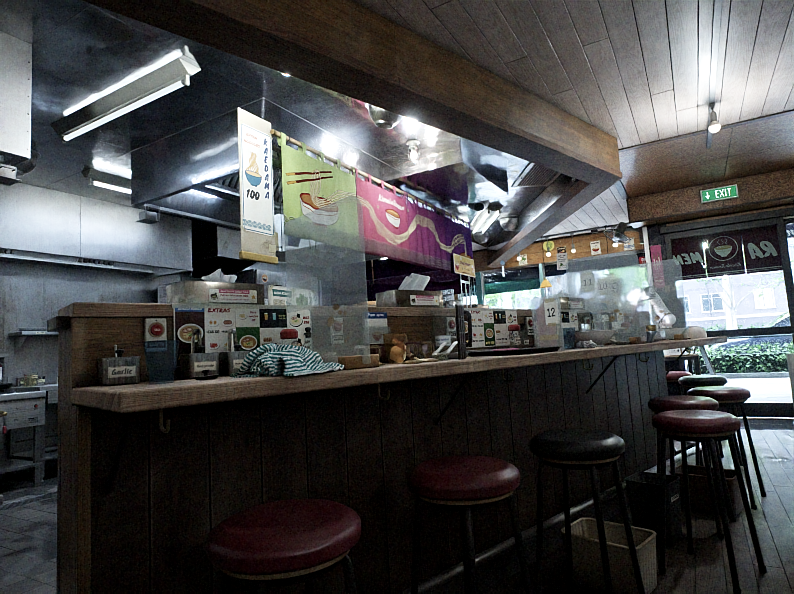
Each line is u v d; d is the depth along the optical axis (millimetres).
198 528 1287
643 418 3080
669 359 4736
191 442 1299
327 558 942
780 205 5399
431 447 1865
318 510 1093
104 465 1165
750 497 2691
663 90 3299
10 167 2306
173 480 1260
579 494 2501
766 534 2344
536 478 2277
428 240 4574
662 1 2413
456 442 1957
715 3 2420
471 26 2517
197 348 1319
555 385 2470
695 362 4659
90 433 1149
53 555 2609
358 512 1617
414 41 2527
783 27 2681
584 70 2995
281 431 1471
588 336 2290
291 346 1294
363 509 1631
